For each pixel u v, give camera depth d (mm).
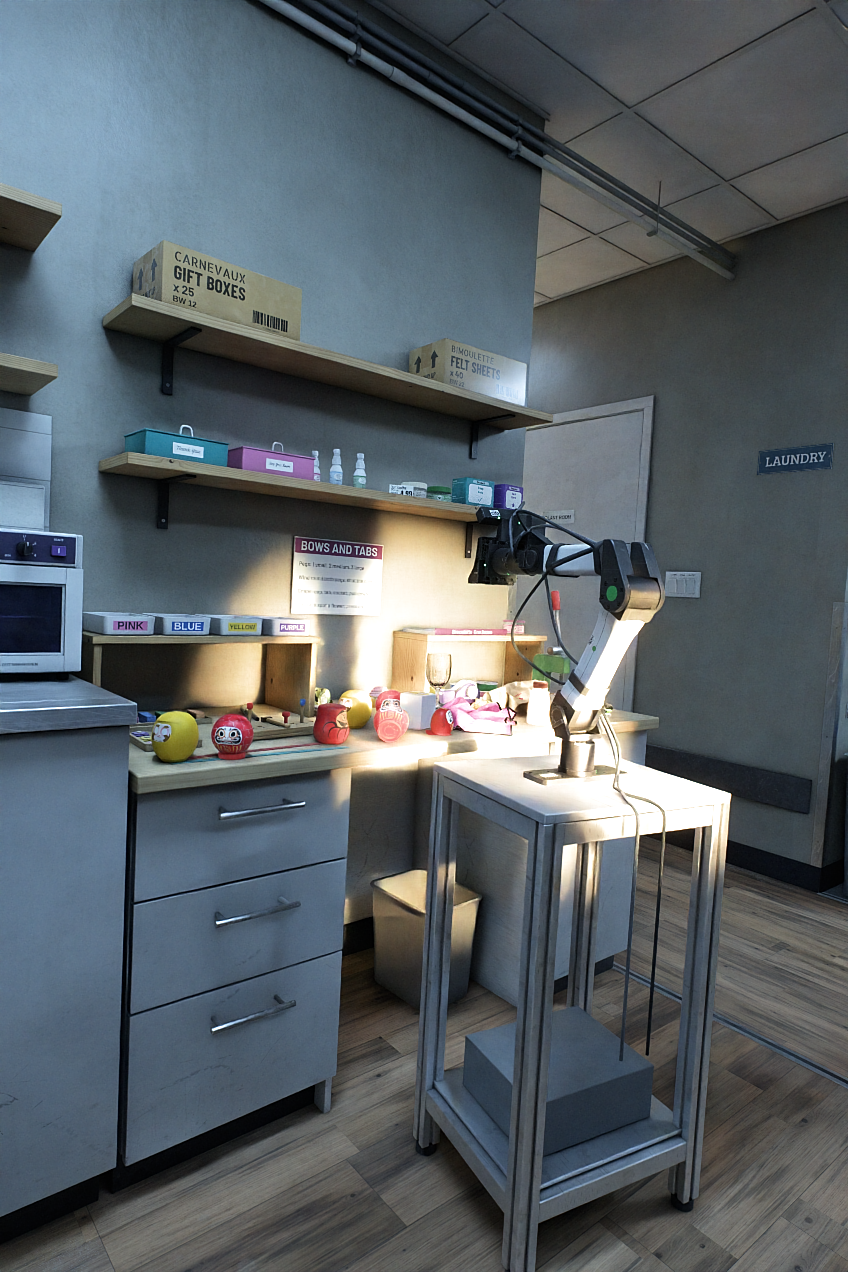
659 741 3543
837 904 2876
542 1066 1185
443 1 2048
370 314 2145
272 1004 1459
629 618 1264
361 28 2009
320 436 2075
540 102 2444
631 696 3647
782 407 3103
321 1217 1323
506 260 2460
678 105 2422
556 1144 1302
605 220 3179
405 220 2195
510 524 1551
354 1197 1371
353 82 2050
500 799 1255
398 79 2101
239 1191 1370
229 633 1703
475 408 2247
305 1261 1236
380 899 2085
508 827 1236
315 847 1492
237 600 1958
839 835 3070
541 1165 1200
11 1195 1174
